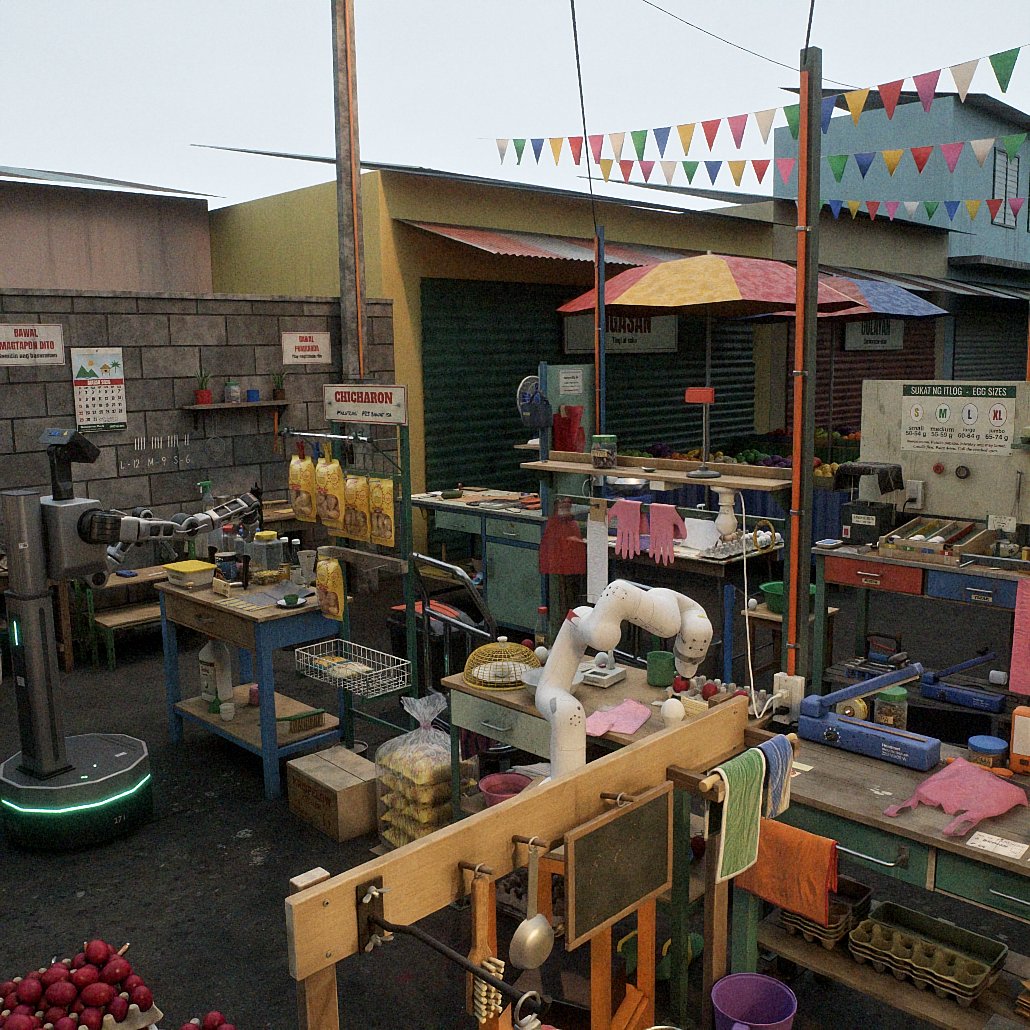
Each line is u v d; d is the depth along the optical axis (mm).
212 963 2831
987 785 2093
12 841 3573
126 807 3564
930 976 2146
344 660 3825
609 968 2133
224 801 3891
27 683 3448
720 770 1435
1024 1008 2075
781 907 2198
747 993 1682
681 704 2472
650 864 1404
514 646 3006
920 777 2249
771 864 2203
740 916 2355
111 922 3045
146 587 6361
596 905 1325
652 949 2426
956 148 7005
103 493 6105
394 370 7601
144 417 6248
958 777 2143
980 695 4096
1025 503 4254
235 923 3036
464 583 3571
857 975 2240
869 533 4471
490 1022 2263
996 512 4345
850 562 4380
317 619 3974
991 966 2158
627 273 7293
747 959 2358
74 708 4966
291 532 7090
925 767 2263
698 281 6667
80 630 5748
